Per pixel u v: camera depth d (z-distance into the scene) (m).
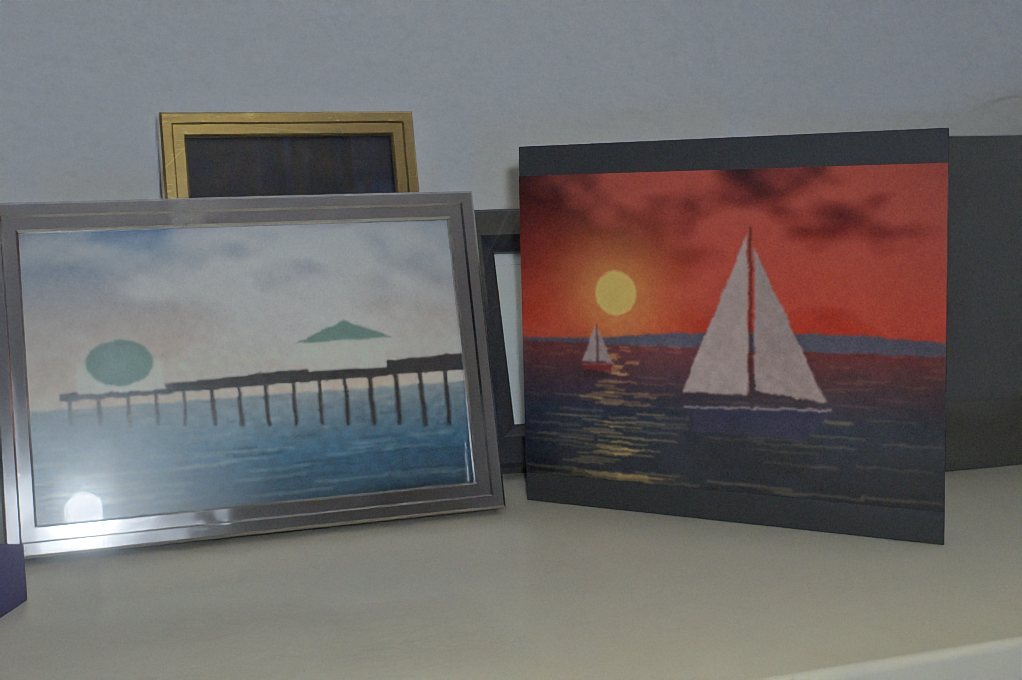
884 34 0.690
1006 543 0.423
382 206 0.479
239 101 0.586
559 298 0.481
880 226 0.420
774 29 0.669
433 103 0.615
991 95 0.716
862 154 0.421
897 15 0.691
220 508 0.446
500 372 0.544
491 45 0.621
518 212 0.565
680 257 0.455
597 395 0.477
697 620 0.355
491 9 0.619
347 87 0.601
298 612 0.371
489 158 0.626
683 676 0.315
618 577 0.396
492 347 0.545
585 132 0.641
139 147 0.574
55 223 0.442
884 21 0.689
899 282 0.419
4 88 0.554
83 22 0.561
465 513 0.480
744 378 0.449
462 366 0.481
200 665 0.331
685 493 0.465
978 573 0.391
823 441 0.437
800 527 0.445
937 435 0.419
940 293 0.413
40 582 0.406
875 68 0.690
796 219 0.434
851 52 0.685
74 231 0.445
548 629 0.351
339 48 0.598
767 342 0.443
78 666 0.332
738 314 0.447
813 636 0.340
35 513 0.427
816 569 0.399
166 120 0.545
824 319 0.433
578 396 0.481
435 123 0.616
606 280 0.471
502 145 0.628
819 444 0.438
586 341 0.477
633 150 0.460
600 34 0.638
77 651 0.343
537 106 0.631
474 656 0.332
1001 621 0.348
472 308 0.483
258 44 0.586
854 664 0.321
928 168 0.411
